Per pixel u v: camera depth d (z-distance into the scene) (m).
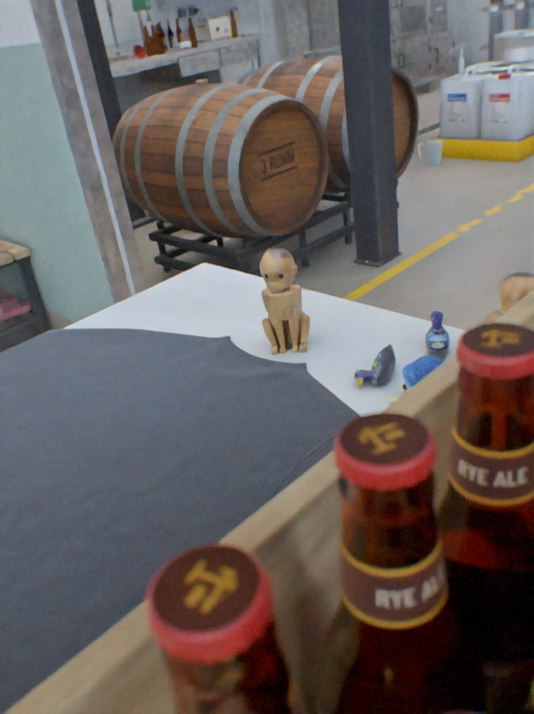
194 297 1.134
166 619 0.137
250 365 0.896
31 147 2.332
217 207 2.808
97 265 2.370
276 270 0.836
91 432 0.802
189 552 0.153
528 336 0.216
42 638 0.543
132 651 0.219
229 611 0.137
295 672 0.297
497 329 0.223
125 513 0.664
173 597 0.142
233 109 2.705
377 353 0.880
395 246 3.220
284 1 6.613
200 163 2.747
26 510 0.690
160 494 0.682
